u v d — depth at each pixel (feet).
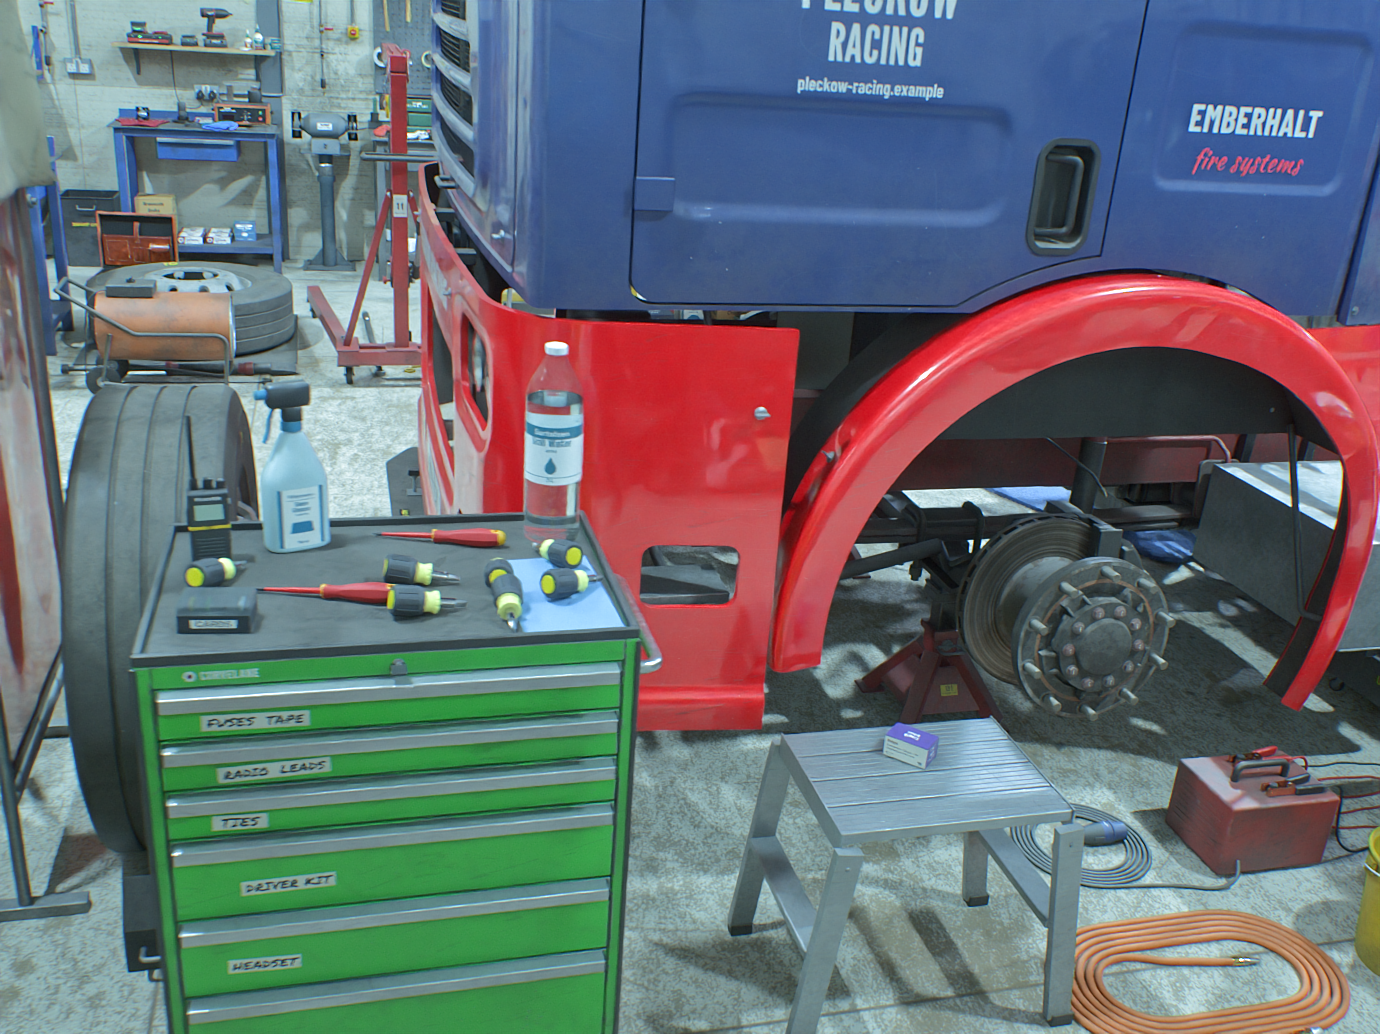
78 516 7.876
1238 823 9.868
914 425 8.451
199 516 6.367
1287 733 12.261
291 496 6.572
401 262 19.845
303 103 28.001
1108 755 11.666
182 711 5.554
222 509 6.399
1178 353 9.912
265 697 5.628
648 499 8.310
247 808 5.810
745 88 7.625
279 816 5.963
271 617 6.005
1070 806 7.932
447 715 5.987
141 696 5.571
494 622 6.114
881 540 11.610
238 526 6.903
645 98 7.500
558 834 6.398
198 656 5.568
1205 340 8.791
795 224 8.020
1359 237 9.139
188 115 27.489
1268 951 9.306
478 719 6.046
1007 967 8.958
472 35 8.720
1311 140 8.748
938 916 9.415
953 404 8.475
